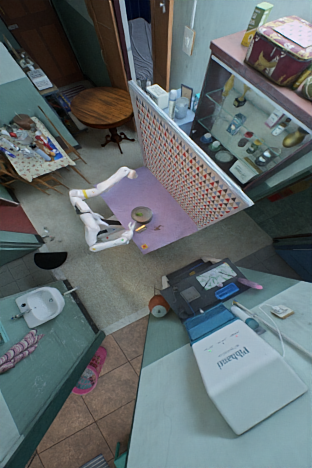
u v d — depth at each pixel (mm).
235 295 1292
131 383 1879
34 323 1321
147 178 1788
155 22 1098
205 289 1368
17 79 1600
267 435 454
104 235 1901
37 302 1442
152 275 2196
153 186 1762
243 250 2282
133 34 2469
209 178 877
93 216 1191
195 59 1093
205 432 525
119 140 2612
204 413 580
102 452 1720
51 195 2513
